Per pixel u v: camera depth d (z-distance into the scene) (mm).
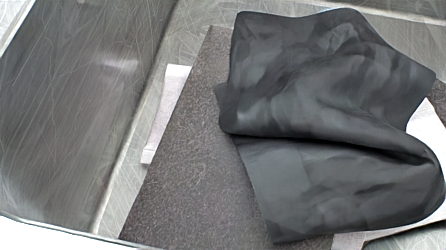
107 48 369
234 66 428
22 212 272
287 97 361
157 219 375
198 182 385
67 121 326
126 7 393
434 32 505
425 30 506
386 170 335
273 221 335
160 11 474
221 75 429
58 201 330
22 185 281
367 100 392
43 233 195
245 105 382
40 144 297
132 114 440
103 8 353
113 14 371
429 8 505
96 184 388
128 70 417
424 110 425
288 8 520
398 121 408
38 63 282
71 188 346
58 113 313
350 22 430
